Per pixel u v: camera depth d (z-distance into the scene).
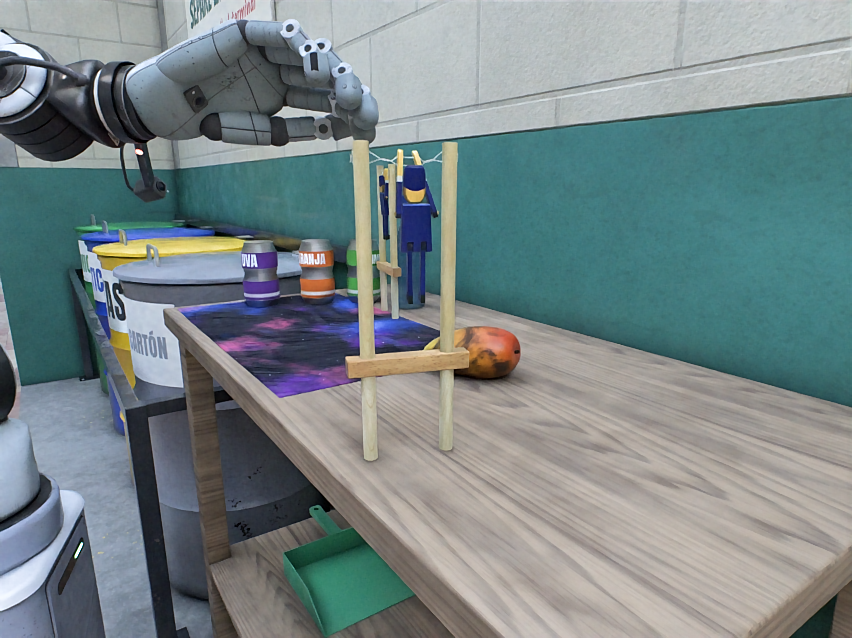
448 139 1.119
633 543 0.370
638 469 0.467
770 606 0.315
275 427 0.577
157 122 0.471
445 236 0.452
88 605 0.792
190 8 2.476
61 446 2.368
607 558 0.356
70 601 0.726
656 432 0.537
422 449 0.502
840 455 0.491
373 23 1.285
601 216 0.838
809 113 0.598
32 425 2.575
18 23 2.766
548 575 0.340
